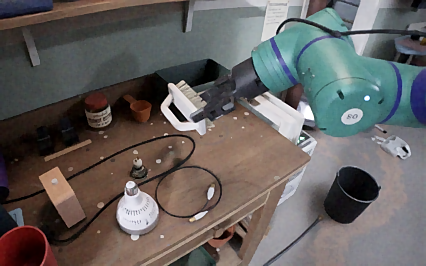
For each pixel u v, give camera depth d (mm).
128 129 793
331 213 1512
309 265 1280
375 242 1387
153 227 536
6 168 623
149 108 800
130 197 488
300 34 391
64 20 620
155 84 919
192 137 784
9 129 662
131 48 802
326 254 1331
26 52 602
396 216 1540
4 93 620
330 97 292
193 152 733
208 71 998
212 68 973
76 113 785
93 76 775
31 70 637
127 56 810
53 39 630
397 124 343
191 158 714
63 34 640
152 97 945
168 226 546
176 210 580
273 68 423
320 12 385
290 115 846
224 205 600
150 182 638
